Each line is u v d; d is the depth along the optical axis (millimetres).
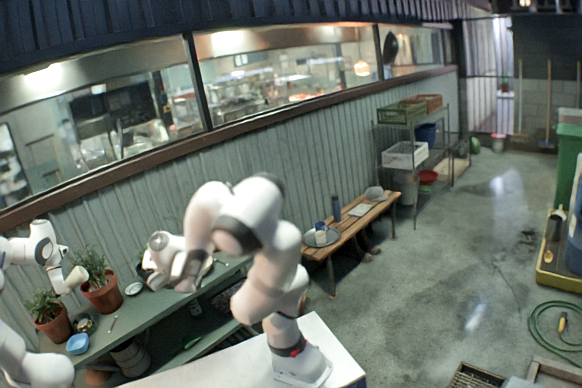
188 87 7234
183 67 7058
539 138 4264
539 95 4020
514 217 2897
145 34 1463
